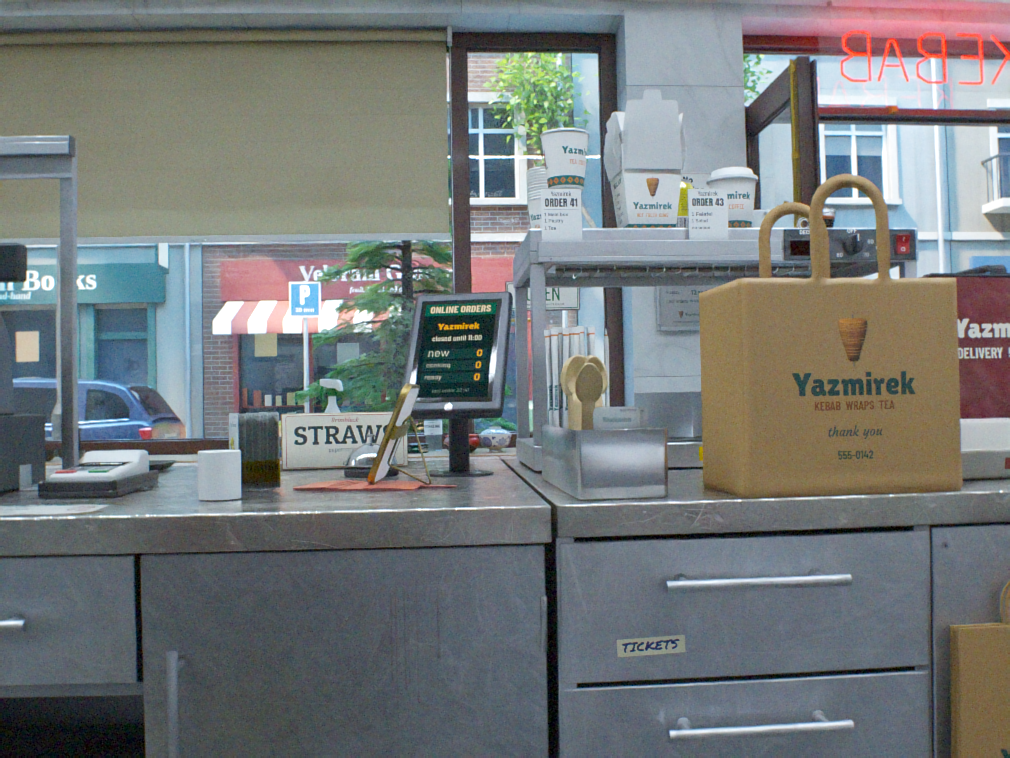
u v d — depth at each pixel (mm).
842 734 1096
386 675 1072
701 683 1087
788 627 1094
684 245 1540
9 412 1341
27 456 1388
